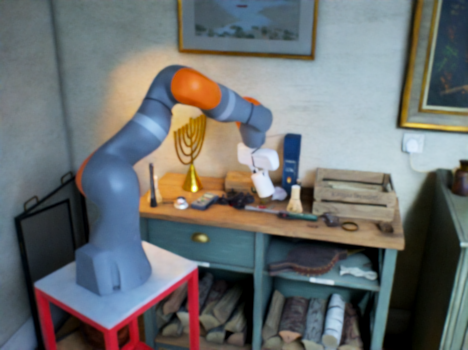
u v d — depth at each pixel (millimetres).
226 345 2380
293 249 2204
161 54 2325
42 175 2422
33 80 2279
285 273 2106
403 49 2076
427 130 2177
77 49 2412
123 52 2364
